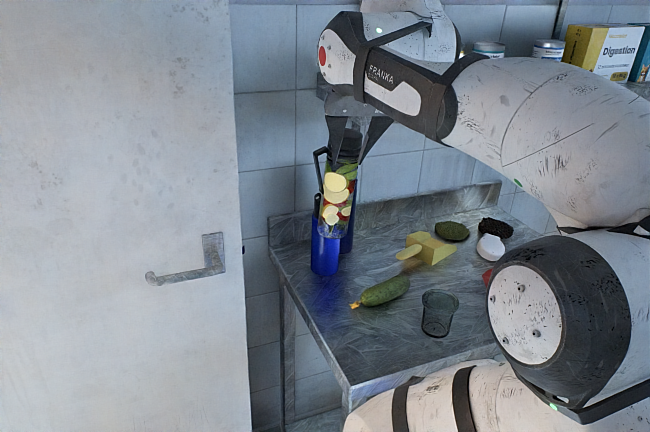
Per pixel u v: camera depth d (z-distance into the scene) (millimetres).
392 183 1403
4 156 749
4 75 701
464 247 1353
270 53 1095
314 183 1301
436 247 1343
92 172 811
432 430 500
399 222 1464
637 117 328
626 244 324
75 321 927
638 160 317
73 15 700
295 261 1262
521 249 333
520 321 315
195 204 910
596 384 308
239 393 1187
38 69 714
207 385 1134
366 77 518
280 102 1158
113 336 974
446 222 1458
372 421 545
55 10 689
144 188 858
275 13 1059
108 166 817
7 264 827
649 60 1295
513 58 432
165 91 796
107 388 1028
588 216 351
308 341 1572
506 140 397
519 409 400
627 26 1221
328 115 800
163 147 837
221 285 1018
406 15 576
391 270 1240
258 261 1349
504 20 1294
